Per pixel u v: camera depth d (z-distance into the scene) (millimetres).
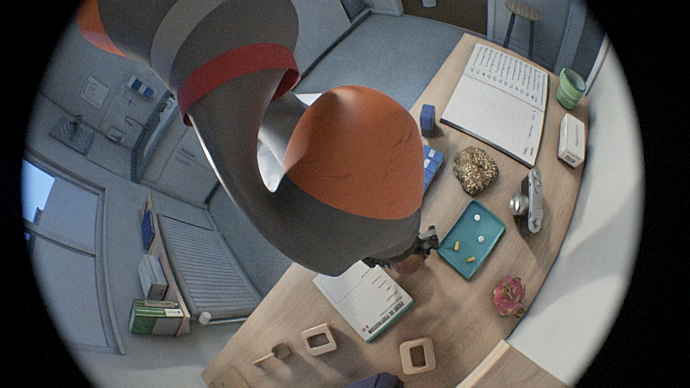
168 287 777
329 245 165
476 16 1636
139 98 1456
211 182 2031
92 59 823
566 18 563
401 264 409
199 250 1339
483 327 340
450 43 1650
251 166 166
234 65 113
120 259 738
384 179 148
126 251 820
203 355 707
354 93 155
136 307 506
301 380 445
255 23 112
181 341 682
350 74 1973
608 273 104
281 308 546
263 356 510
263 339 531
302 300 533
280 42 136
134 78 1248
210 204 2164
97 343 305
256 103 151
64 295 285
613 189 155
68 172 659
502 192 422
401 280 459
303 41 1884
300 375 452
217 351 794
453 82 565
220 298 1091
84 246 564
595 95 274
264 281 1595
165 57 109
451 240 441
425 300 421
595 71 248
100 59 901
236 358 537
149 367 422
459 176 469
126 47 107
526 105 430
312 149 159
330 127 152
